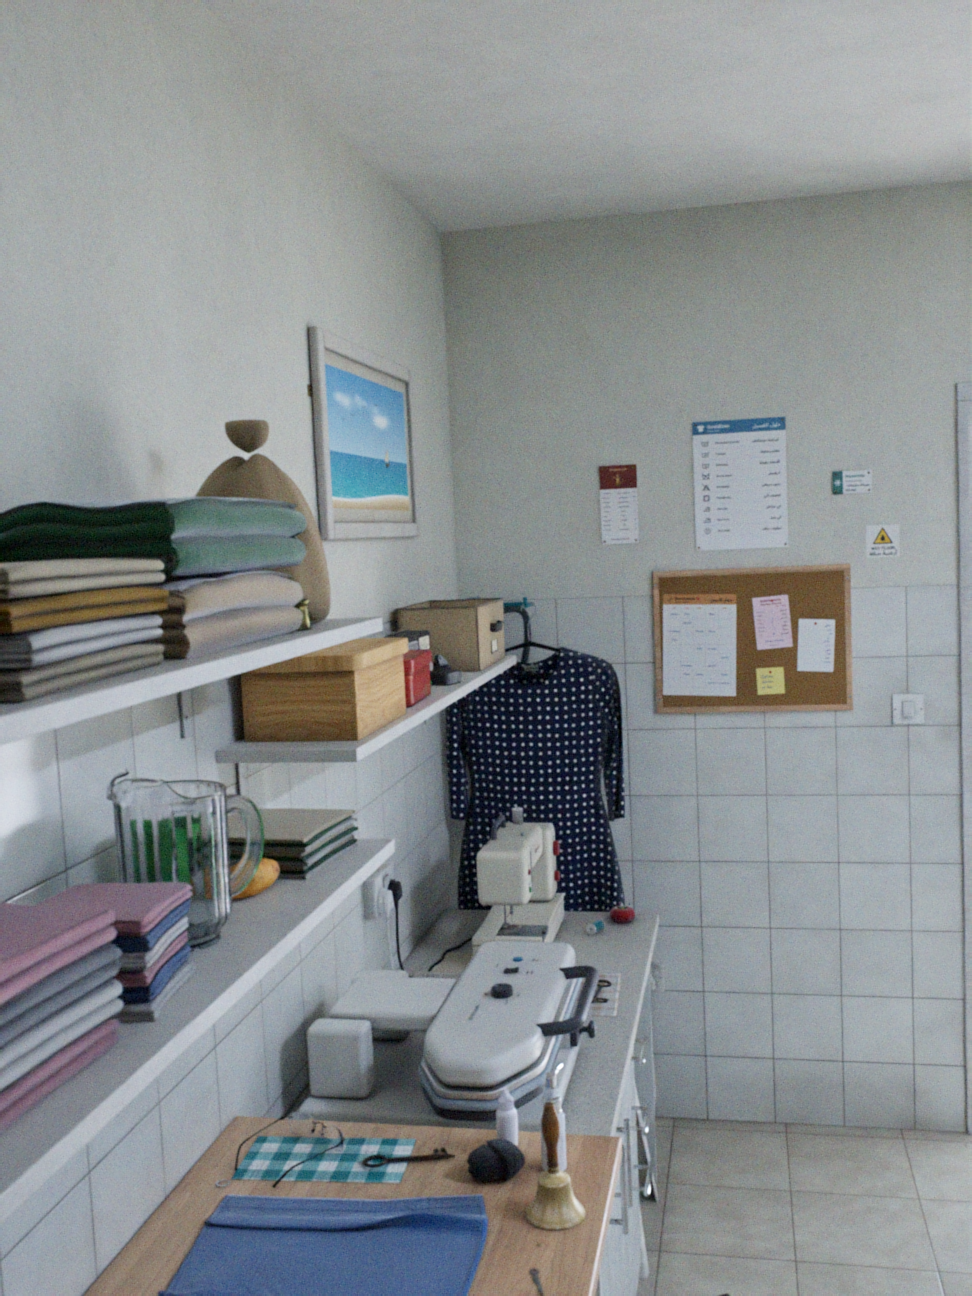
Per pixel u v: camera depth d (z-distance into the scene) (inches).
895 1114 145.20
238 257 86.49
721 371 141.37
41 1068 42.34
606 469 144.86
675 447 143.19
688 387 142.27
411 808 126.78
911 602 139.53
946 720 139.95
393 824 120.21
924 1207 128.59
